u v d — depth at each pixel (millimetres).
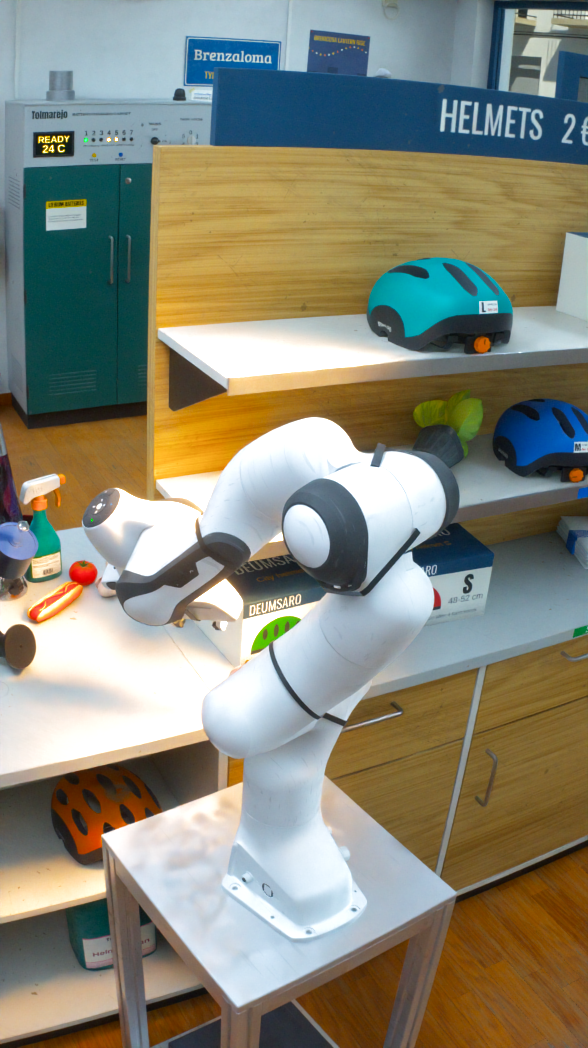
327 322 1778
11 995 1874
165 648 1811
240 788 1567
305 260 1752
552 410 1921
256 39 5237
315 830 1328
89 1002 1884
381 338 1700
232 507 1151
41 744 1528
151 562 1288
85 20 4759
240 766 1724
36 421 5162
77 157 4599
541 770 2188
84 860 1760
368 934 1292
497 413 2122
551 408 1914
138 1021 1646
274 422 1868
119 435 5148
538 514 2320
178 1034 1940
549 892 2391
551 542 2314
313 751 1277
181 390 1680
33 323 4866
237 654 1748
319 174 1691
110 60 4923
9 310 5169
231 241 1671
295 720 1169
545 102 1849
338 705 1253
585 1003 2046
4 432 5103
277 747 1212
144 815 1775
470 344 1627
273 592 1738
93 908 1876
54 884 1717
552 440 1862
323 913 1294
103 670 1732
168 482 1792
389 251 1825
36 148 4480
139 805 1789
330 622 1083
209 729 1186
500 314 1617
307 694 1147
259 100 1587
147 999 1909
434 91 1728
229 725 1165
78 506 4339
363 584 1033
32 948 2005
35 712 1603
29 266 4728
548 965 2160
